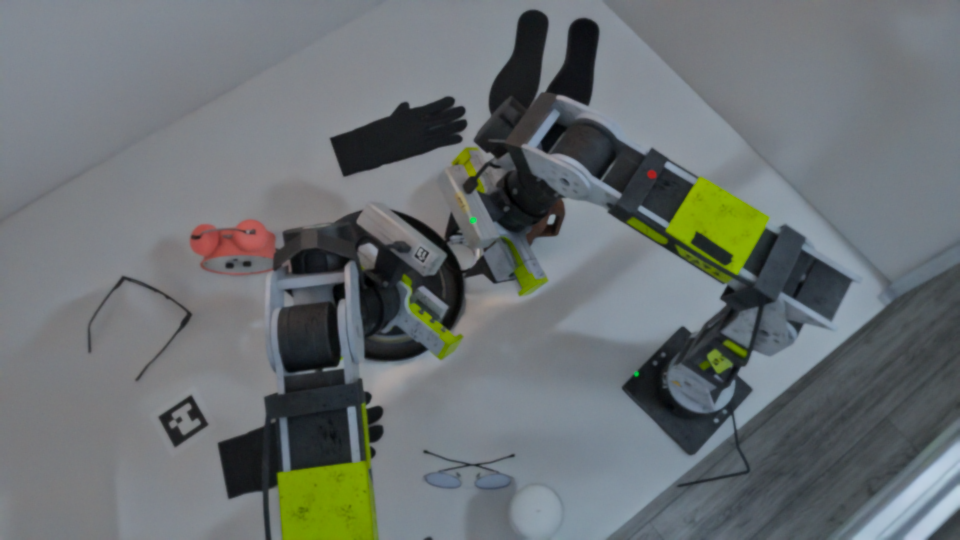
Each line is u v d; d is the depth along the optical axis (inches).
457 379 41.06
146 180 46.47
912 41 32.32
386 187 46.00
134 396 40.96
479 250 32.50
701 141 46.98
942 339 72.70
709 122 47.54
